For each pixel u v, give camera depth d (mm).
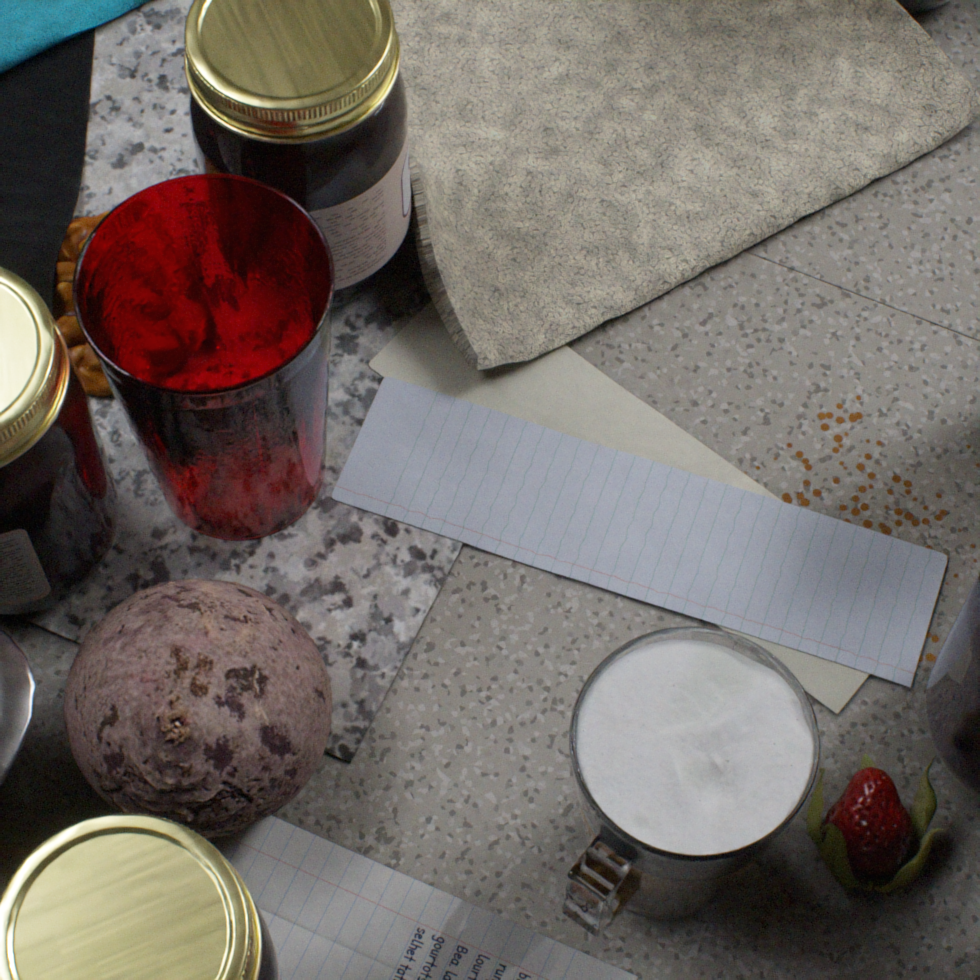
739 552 782
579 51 876
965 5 902
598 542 783
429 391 811
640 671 647
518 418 806
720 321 829
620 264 830
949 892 727
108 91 874
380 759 747
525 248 832
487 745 750
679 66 873
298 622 715
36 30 875
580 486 794
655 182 847
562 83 868
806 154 855
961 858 733
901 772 747
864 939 720
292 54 714
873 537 786
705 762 634
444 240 818
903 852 711
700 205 843
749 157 854
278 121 708
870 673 761
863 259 843
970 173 862
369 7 724
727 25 883
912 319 831
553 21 883
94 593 773
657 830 624
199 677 679
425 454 799
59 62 880
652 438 804
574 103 864
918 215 853
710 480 795
